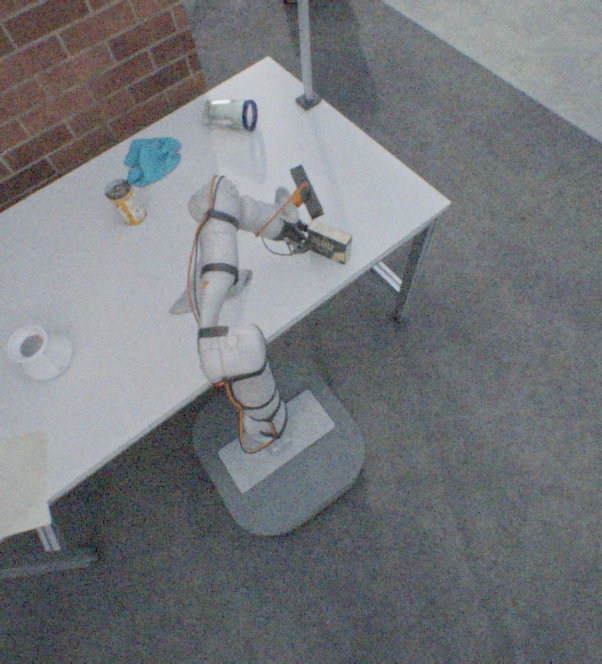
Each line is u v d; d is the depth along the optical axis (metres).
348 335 1.852
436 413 1.688
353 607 1.455
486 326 1.815
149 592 1.525
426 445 1.644
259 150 1.335
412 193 1.219
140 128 1.471
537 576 1.445
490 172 2.136
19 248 1.261
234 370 0.725
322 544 1.539
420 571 1.480
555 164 2.122
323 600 1.470
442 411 1.690
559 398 1.671
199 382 1.046
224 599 1.497
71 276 1.205
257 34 2.729
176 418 1.770
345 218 1.204
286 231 0.998
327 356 1.822
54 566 1.358
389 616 1.436
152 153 1.301
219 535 1.580
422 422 1.679
